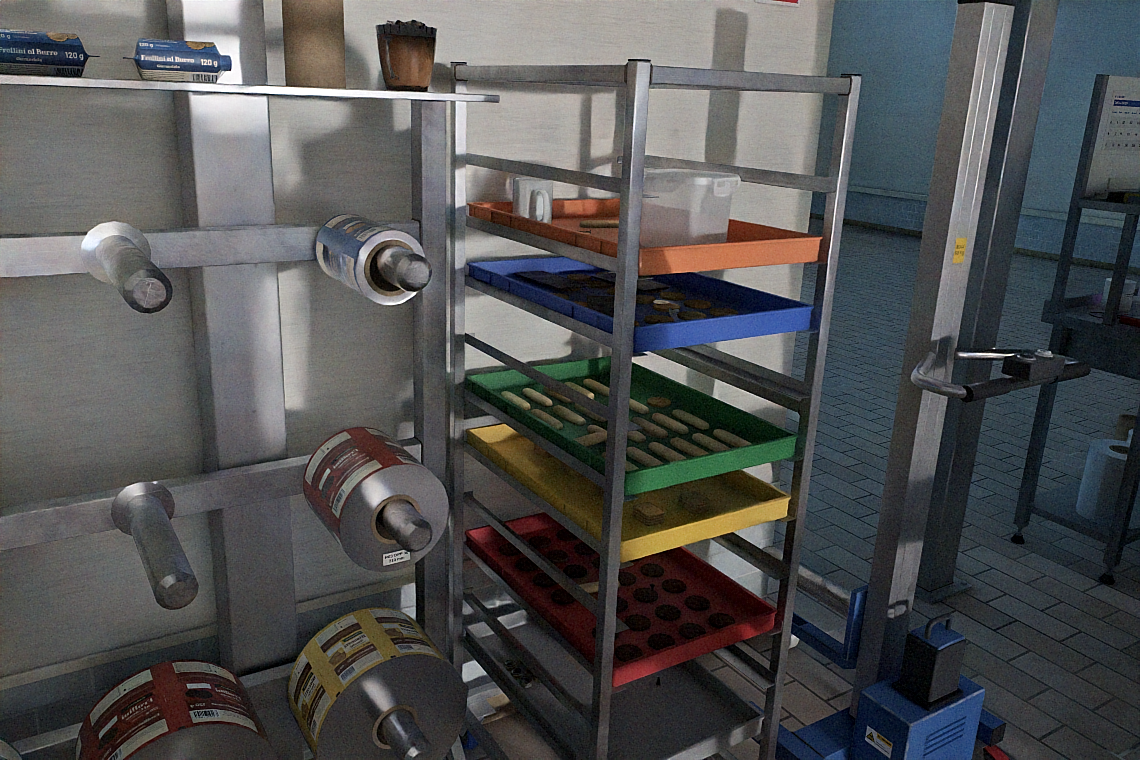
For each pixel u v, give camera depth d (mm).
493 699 2366
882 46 11933
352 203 1825
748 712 1946
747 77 1417
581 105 2043
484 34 1877
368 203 1843
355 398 1942
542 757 2262
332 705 1645
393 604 2126
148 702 1547
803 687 2577
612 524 1519
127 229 1434
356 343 1910
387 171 1846
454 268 1906
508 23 1899
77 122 1538
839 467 4158
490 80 1835
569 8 1963
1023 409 5085
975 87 1730
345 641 1750
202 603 1884
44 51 1231
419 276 1379
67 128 1533
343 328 1886
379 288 1455
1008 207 2749
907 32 11594
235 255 1538
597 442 1732
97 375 1660
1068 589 3173
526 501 2260
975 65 1715
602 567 1553
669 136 2194
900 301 7801
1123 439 3640
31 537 1487
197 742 1502
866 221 12484
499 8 1879
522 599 1883
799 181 1659
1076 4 9812
